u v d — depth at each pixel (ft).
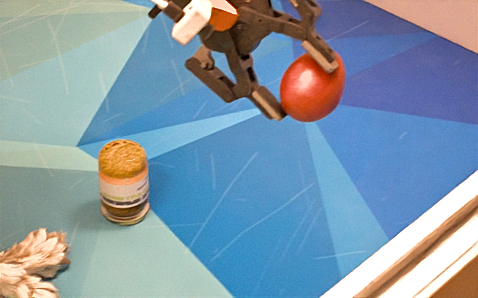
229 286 5.375
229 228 5.632
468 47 6.604
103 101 6.287
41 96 6.315
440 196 5.789
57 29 6.732
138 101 6.288
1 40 6.658
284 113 4.432
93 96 6.316
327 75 4.352
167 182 5.852
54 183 5.845
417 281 2.667
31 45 6.627
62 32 6.712
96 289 5.360
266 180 5.864
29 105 6.262
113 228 5.629
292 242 5.569
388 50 6.604
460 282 2.719
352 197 5.782
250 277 5.413
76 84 6.386
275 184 5.845
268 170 5.915
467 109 6.250
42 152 6.004
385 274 2.692
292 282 5.393
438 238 2.805
